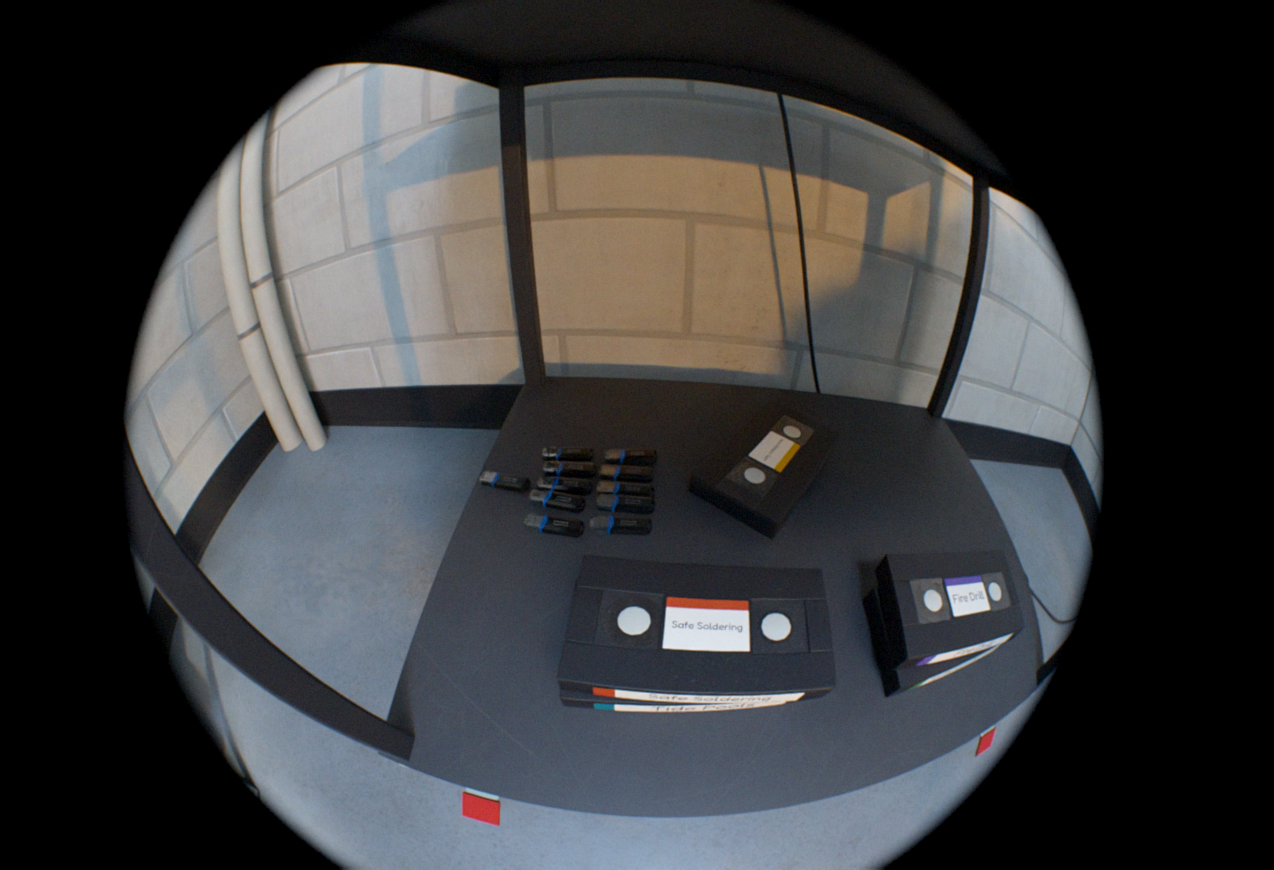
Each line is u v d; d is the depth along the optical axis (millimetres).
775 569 291
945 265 455
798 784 195
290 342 634
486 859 240
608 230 538
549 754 230
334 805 242
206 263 412
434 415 794
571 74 310
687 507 409
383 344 696
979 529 349
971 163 242
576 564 361
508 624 314
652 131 426
